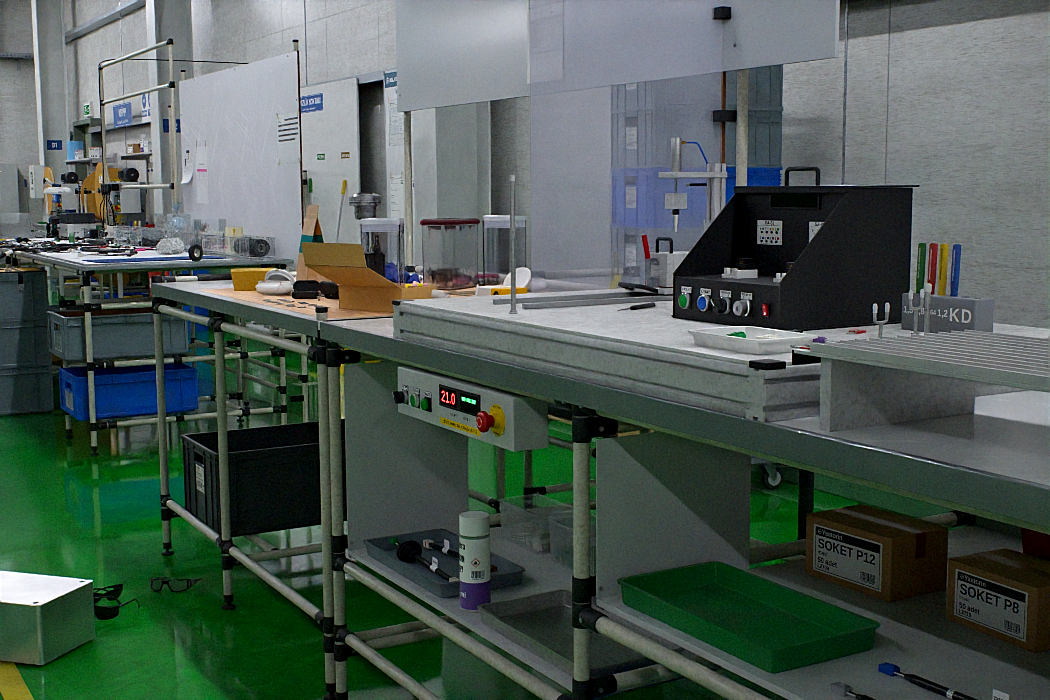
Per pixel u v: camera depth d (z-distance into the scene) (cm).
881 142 524.3
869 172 531.1
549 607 272.3
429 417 266.6
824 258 215.4
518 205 778.4
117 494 553.1
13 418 739.6
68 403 657.0
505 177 789.6
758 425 175.8
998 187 476.4
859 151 535.1
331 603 325.7
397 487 323.2
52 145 1796.2
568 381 217.0
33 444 663.4
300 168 657.4
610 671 231.8
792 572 236.1
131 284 1447.6
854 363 169.9
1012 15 466.0
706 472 230.8
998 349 162.9
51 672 349.2
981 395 196.9
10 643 354.5
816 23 296.1
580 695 222.9
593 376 211.7
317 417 736.8
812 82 556.0
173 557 457.8
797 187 226.7
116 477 585.9
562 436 676.0
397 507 323.8
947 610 209.8
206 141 790.3
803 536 358.8
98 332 639.2
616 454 220.6
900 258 224.1
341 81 952.7
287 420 727.8
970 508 146.6
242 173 735.9
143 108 1444.8
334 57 1006.9
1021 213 468.4
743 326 201.1
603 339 208.9
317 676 345.1
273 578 361.6
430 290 340.1
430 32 463.3
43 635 352.1
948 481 147.8
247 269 409.9
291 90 660.4
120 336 644.8
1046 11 453.7
